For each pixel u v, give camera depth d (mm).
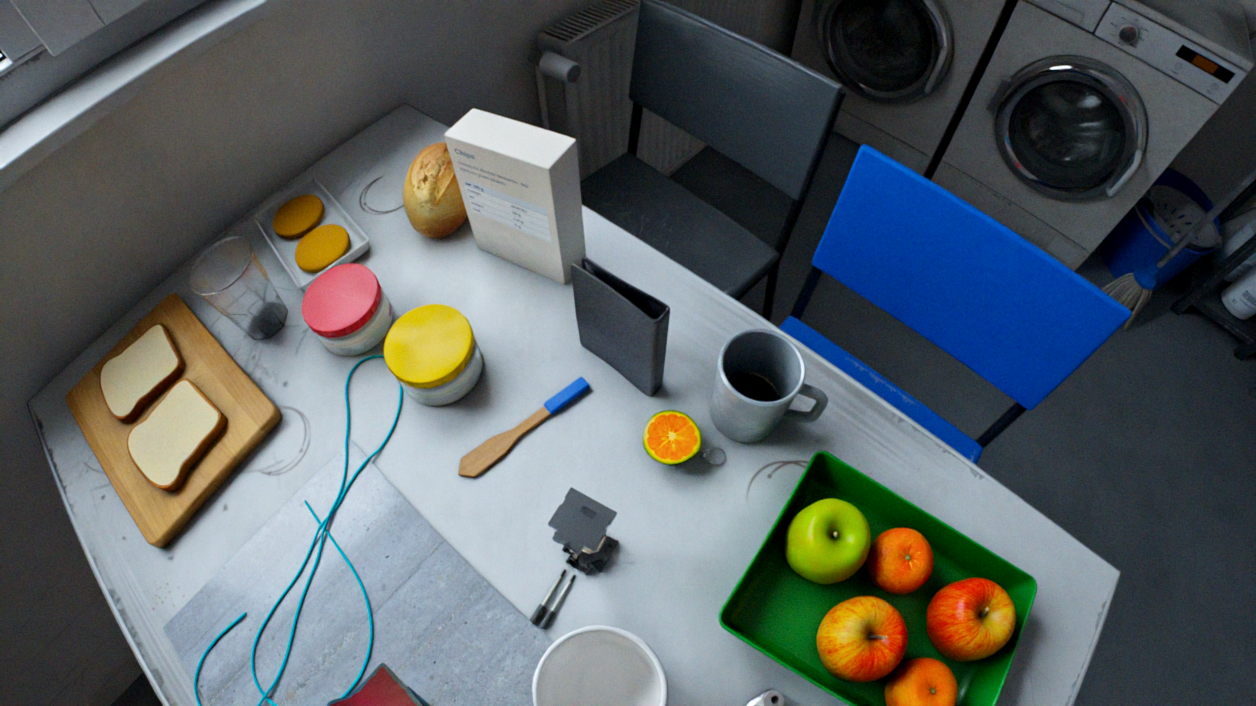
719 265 1058
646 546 521
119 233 619
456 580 499
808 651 465
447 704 442
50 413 581
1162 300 1606
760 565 503
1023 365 719
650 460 564
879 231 766
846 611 431
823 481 542
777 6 1722
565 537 419
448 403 590
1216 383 1433
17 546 676
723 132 988
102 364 599
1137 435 1350
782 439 574
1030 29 1257
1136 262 1542
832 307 1572
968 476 548
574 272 517
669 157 1581
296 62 699
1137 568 1160
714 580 504
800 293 961
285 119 740
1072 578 486
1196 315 1575
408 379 546
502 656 465
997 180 1644
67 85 550
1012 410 792
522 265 683
